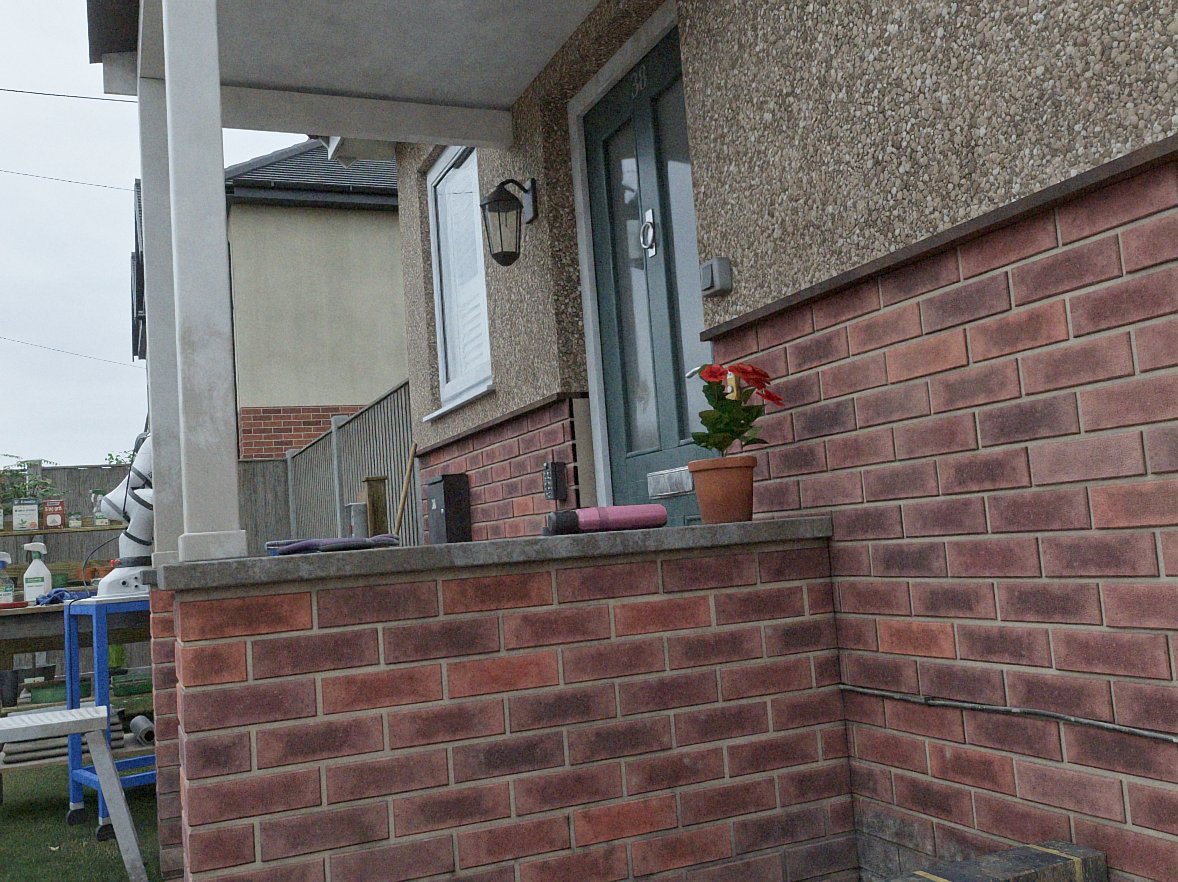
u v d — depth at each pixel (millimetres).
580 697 2090
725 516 2331
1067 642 1768
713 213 2711
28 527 6361
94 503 8880
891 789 2191
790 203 2407
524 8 3289
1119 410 1665
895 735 2175
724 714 2209
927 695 2079
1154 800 1631
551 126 3764
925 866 2102
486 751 2009
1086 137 1679
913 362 2084
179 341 1944
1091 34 1665
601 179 3624
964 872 1666
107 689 3765
